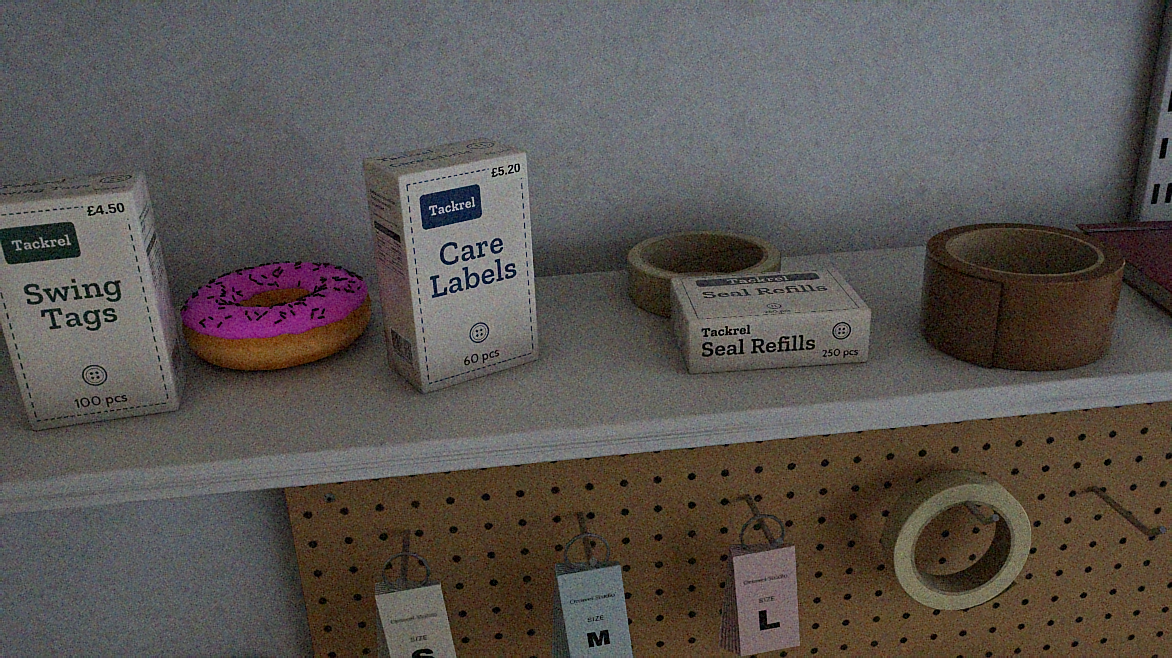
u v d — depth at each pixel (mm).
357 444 488
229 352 551
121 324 505
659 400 516
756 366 542
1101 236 670
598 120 667
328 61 633
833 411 507
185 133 639
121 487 478
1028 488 797
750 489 767
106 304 500
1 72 614
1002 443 778
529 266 544
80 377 510
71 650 775
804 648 832
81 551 743
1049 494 802
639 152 678
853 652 840
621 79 658
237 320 552
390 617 720
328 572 752
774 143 687
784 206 705
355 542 745
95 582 754
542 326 609
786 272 589
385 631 724
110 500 480
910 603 827
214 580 766
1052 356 524
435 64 641
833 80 675
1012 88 691
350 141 653
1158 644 877
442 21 632
